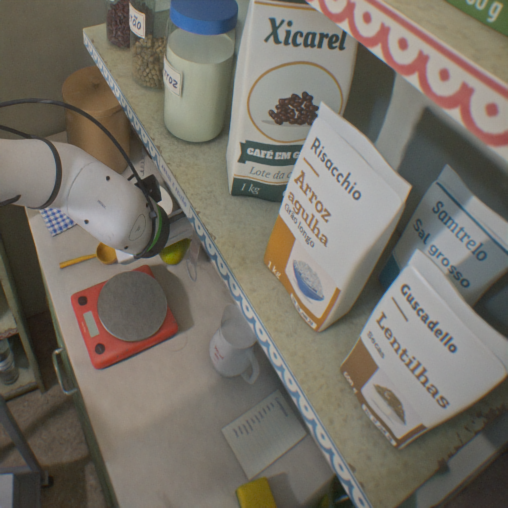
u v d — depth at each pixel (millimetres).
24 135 747
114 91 757
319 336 430
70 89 1176
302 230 410
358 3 243
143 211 729
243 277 482
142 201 733
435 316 294
